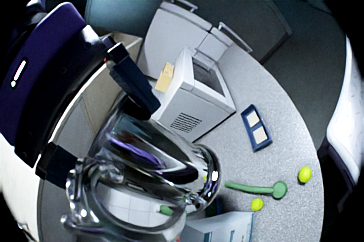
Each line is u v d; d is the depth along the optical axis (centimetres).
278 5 58.2
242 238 13.4
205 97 36.7
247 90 38.3
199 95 36.2
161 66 78.2
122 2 63.7
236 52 49.8
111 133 5.5
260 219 15.8
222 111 41.6
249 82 37.9
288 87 75.3
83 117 27.8
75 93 6.2
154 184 6.9
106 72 34.1
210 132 54.2
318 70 34.2
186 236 15.2
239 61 46.3
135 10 75.9
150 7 74.9
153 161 6.9
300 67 57.4
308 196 7.4
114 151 5.5
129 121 6.6
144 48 65.8
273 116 25.3
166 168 7.4
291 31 54.9
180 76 37.2
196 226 16.0
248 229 15.4
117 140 5.7
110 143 5.4
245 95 38.9
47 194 8.2
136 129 6.8
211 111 42.2
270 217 13.7
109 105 53.8
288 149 18.0
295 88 66.3
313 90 44.2
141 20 87.7
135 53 61.0
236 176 31.3
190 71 38.1
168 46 64.7
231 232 13.8
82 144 30.6
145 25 93.6
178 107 41.8
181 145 9.4
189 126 51.6
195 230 14.4
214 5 68.8
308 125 48.9
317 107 40.1
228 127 43.5
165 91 55.9
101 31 47.2
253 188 20.5
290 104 19.9
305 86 53.7
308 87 50.0
